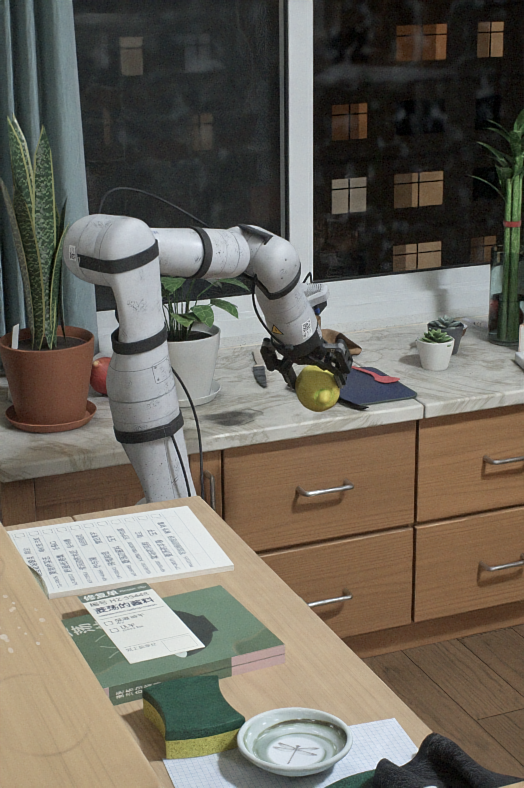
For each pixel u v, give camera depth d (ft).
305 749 4.012
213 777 3.937
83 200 9.252
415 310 10.891
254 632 4.598
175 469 6.513
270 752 4.000
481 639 9.860
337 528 9.060
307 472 8.862
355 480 9.010
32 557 5.253
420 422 9.072
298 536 8.968
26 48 8.727
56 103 8.891
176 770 3.971
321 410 7.788
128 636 4.575
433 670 9.466
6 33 8.635
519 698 9.112
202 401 8.954
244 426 8.599
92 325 9.544
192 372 8.873
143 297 6.183
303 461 8.829
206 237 6.590
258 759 3.879
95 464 8.219
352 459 8.958
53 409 8.498
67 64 8.827
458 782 3.875
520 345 9.941
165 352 6.363
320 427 8.707
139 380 6.300
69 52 8.845
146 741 4.118
